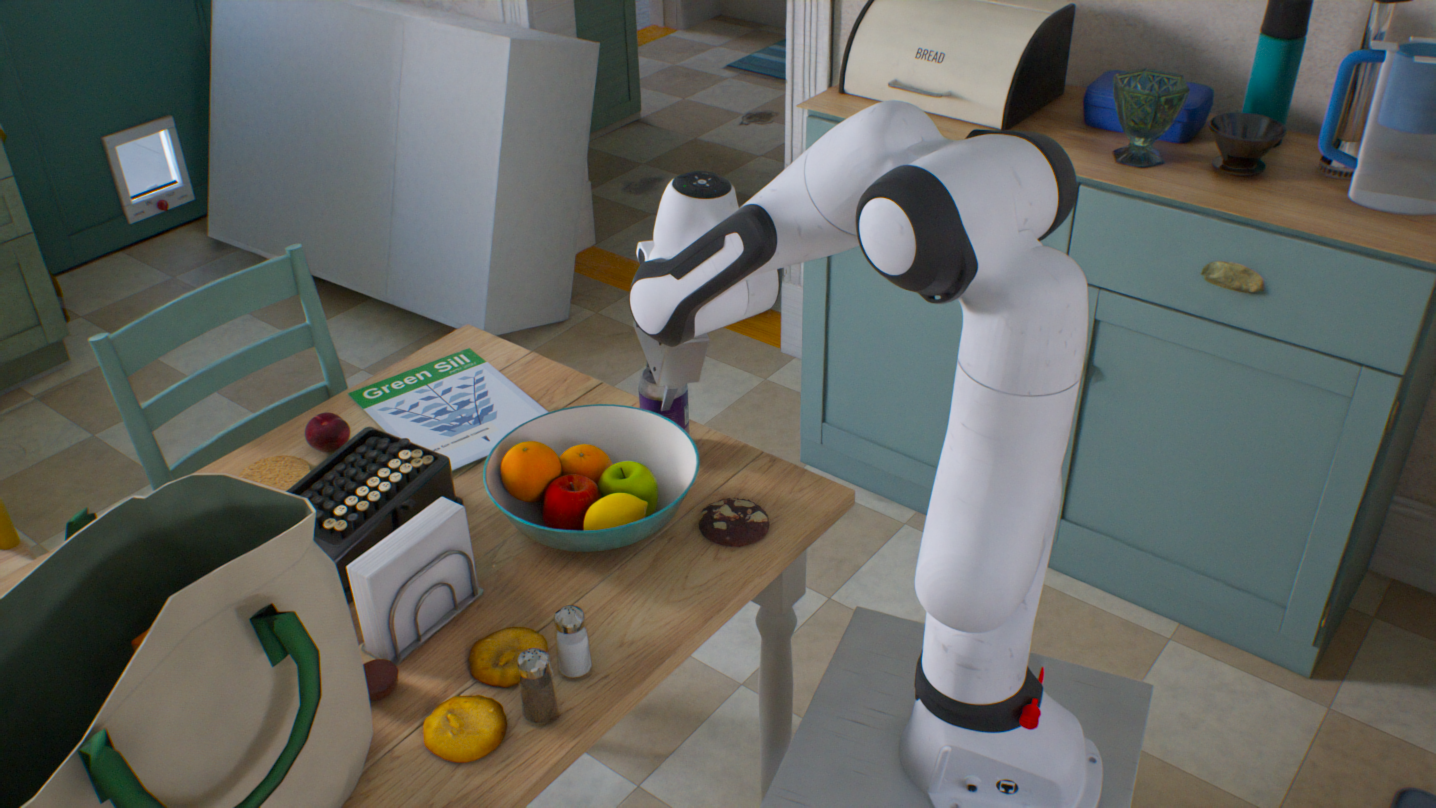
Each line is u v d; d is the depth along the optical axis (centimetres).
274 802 116.0
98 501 289.5
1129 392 231.0
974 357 110.2
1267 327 208.2
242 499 118.8
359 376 332.8
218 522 120.0
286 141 354.4
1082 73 253.4
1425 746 222.5
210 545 120.8
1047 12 235.2
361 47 331.1
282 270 199.3
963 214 104.6
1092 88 230.8
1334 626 241.4
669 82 519.7
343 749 121.4
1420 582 255.9
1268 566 229.4
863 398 273.3
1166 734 226.0
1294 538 223.5
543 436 165.6
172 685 103.0
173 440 309.6
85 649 119.3
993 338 107.8
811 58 290.5
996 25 234.7
